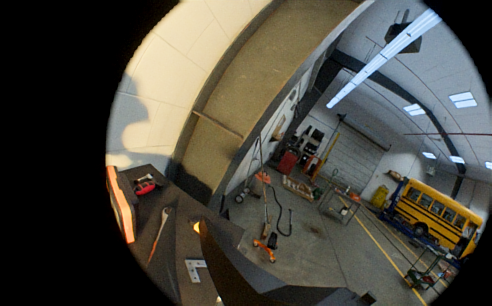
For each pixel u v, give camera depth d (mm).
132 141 354
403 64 5336
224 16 448
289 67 724
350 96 11526
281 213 2907
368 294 69
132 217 152
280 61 718
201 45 465
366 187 12175
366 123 11820
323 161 8144
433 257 4458
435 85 5519
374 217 7285
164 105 466
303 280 1484
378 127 11901
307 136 11533
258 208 2672
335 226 3712
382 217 7379
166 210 304
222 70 677
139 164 432
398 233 6256
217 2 345
